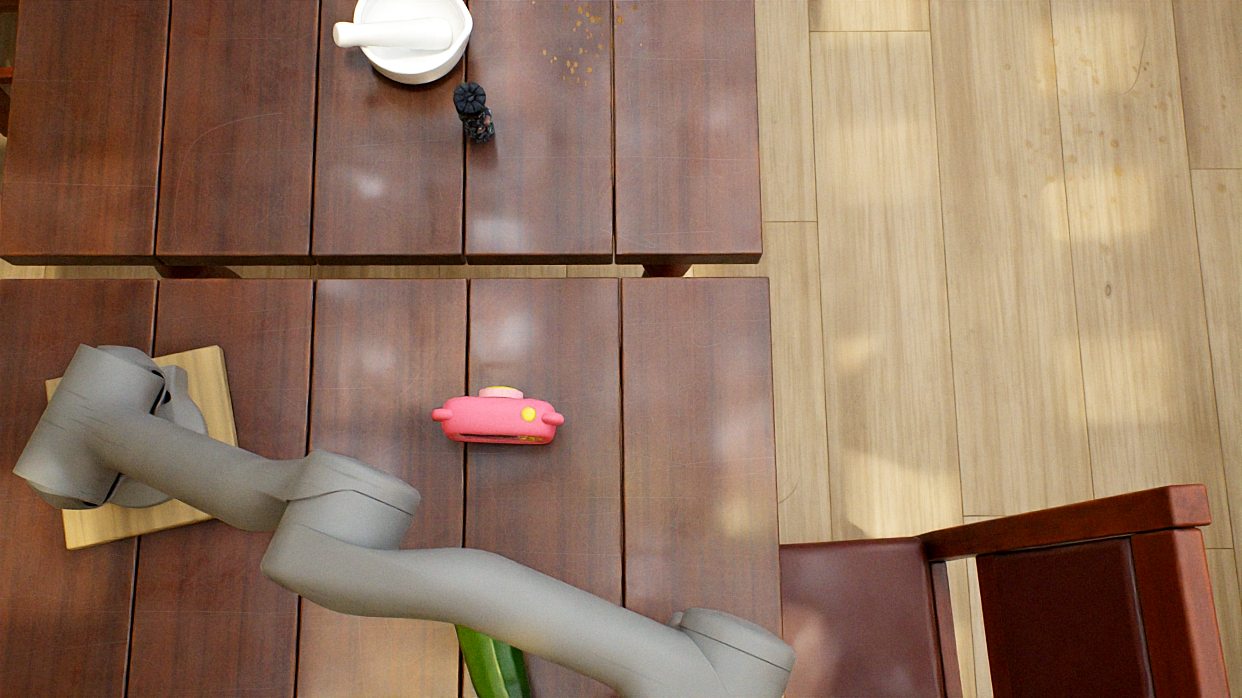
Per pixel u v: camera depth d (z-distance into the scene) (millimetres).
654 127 1082
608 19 1102
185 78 1080
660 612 993
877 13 1944
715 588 998
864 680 1278
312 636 982
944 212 1876
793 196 1876
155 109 1074
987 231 1871
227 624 983
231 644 980
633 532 1006
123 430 813
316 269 1833
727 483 1016
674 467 1018
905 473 1789
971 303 1846
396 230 1056
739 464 1020
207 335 1032
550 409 975
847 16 1941
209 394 1007
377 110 1079
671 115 1084
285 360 1029
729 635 611
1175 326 1846
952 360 1828
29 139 1065
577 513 1008
